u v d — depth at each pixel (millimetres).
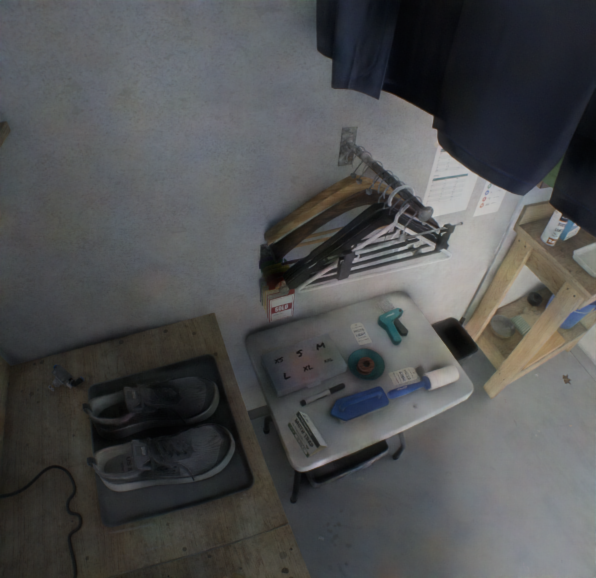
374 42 406
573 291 1178
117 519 605
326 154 815
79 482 650
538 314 1852
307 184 858
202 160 716
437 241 781
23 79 475
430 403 979
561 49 202
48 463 669
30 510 597
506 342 1734
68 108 538
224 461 680
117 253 793
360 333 1145
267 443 1612
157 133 639
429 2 336
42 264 728
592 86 210
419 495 1441
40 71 478
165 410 718
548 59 210
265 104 677
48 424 730
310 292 1161
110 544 574
